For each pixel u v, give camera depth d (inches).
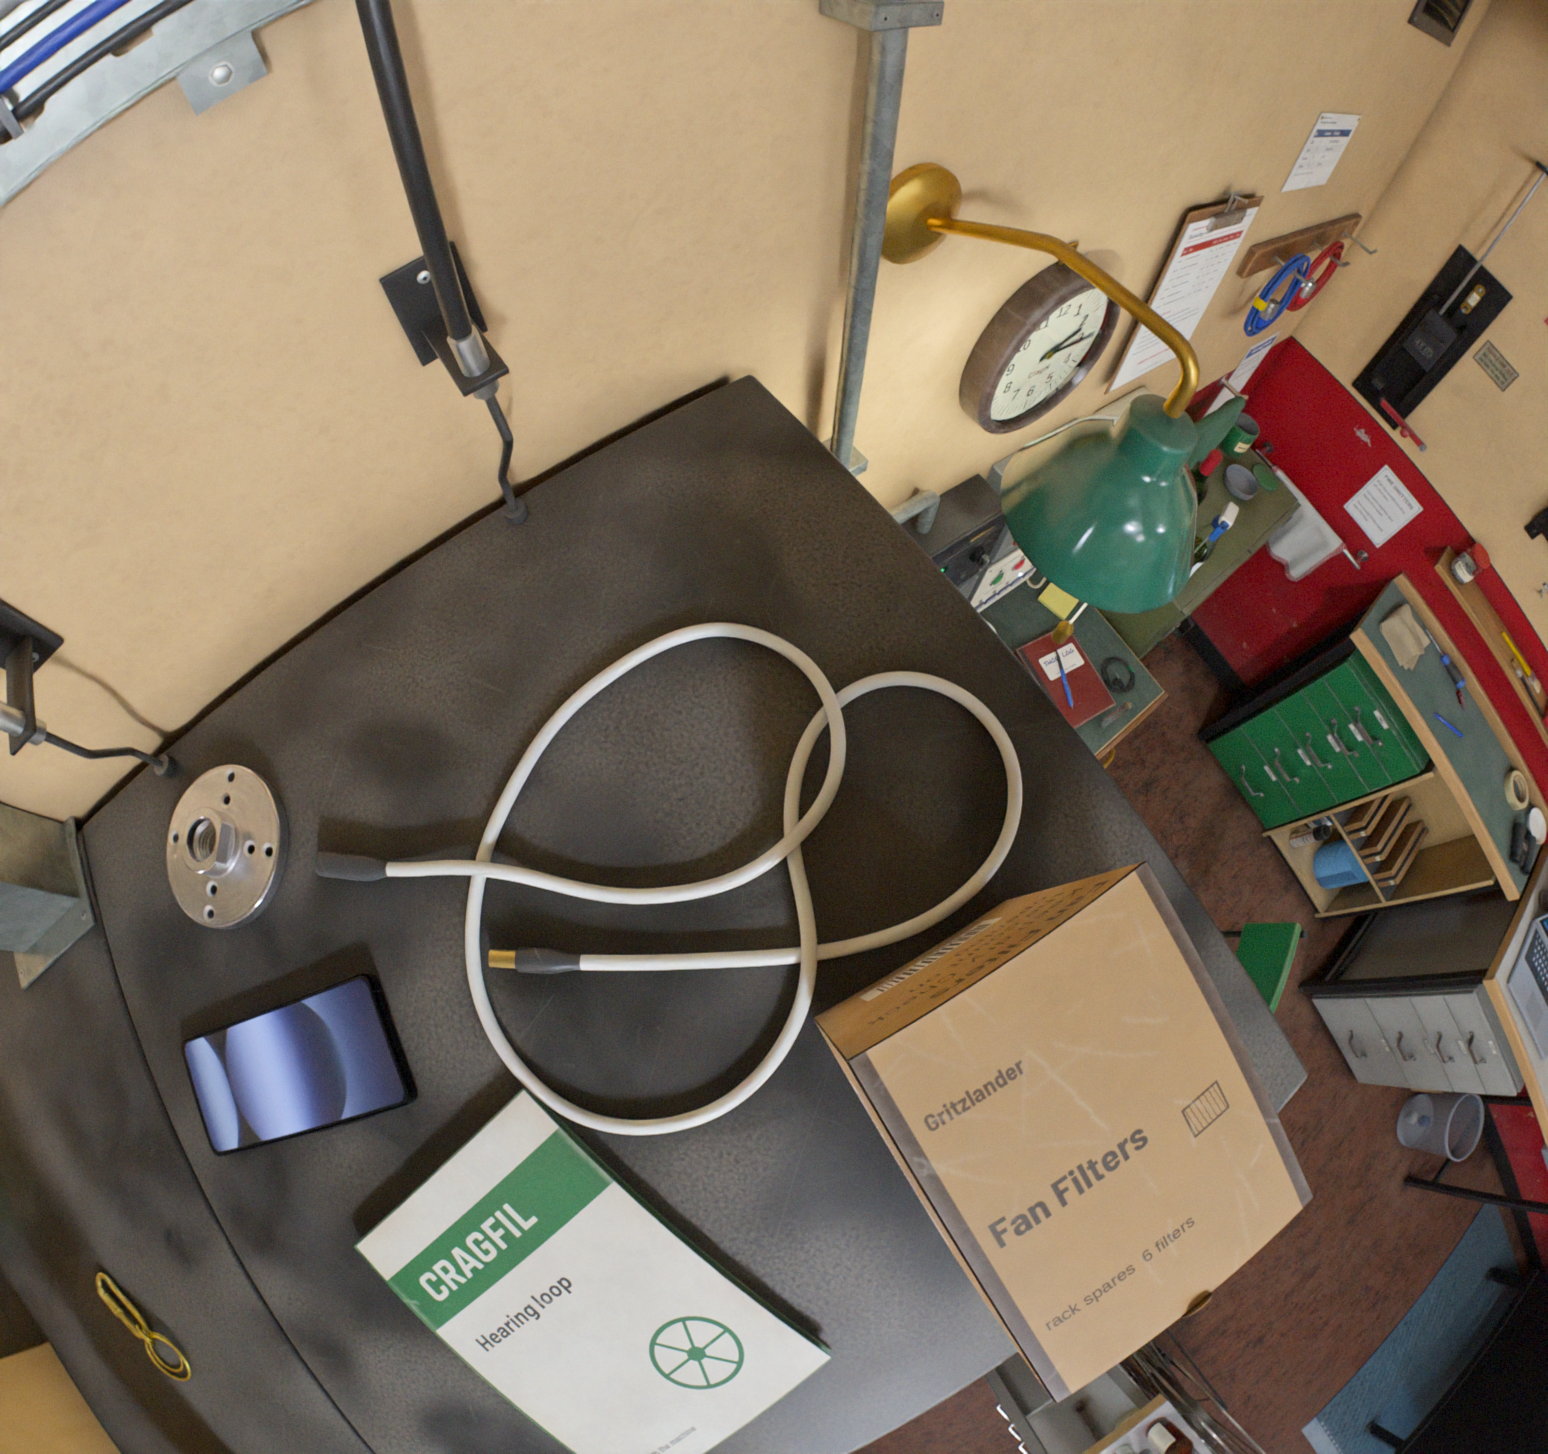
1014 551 41.56
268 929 13.20
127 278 6.79
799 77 10.90
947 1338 10.24
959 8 10.45
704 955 12.86
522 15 7.26
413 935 13.23
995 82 12.96
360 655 15.39
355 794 14.25
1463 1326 47.36
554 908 13.43
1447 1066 48.89
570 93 9.06
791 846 13.24
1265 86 16.50
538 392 15.01
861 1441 9.38
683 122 10.77
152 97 4.84
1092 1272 6.20
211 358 9.05
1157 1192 6.50
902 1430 56.33
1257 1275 59.60
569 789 14.24
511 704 14.89
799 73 10.81
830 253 16.24
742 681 14.96
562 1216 10.99
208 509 11.40
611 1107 12.11
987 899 13.33
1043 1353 5.85
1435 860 58.68
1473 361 34.18
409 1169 11.55
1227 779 83.38
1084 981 7.47
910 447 28.28
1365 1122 65.32
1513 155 19.71
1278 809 74.79
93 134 4.60
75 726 12.31
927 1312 10.48
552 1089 12.22
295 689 15.14
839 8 9.08
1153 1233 6.31
